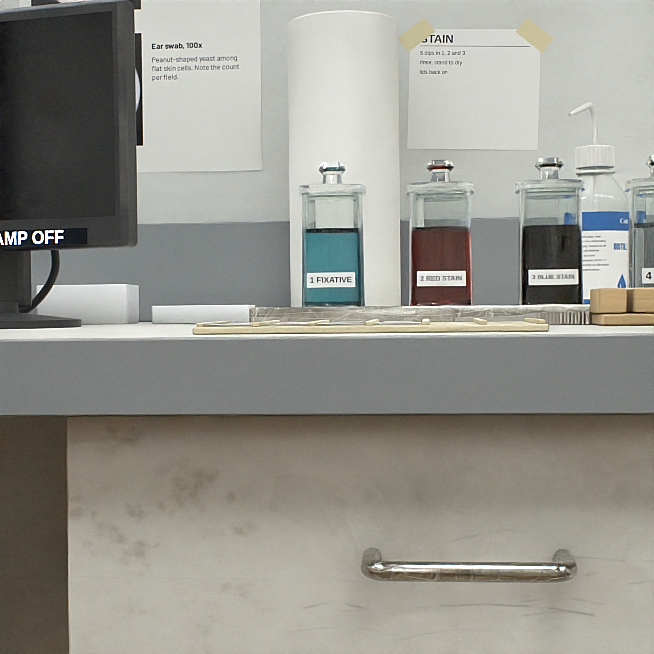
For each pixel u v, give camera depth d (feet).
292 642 2.028
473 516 1.999
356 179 3.548
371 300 3.567
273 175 4.013
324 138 3.555
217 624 2.038
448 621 2.006
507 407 1.912
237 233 3.961
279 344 1.941
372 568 1.904
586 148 3.428
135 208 2.957
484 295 3.898
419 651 2.011
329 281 2.940
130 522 2.047
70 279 4.011
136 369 1.961
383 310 2.795
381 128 3.580
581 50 3.921
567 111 3.929
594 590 1.985
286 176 4.010
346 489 2.016
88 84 2.936
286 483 2.024
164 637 2.046
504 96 3.943
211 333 2.116
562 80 3.928
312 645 2.026
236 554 2.033
